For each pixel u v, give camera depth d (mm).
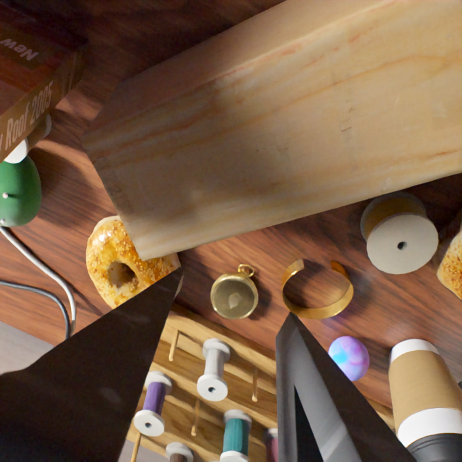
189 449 405
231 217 239
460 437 289
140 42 284
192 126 212
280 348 117
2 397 50
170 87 224
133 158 229
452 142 194
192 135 215
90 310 438
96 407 61
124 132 221
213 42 255
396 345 378
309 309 377
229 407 410
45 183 362
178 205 241
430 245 289
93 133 227
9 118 196
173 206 242
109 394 66
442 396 316
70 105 318
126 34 283
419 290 346
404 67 180
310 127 202
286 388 108
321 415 90
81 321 450
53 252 404
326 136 203
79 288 424
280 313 389
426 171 203
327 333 390
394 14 170
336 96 192
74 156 342
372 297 359
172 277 108
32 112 225
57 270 416
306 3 223
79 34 289
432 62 177
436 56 176
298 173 216
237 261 366
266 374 419
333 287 361
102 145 228
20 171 323
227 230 244
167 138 219
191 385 404
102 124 231
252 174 221
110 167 235
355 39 178
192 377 406
